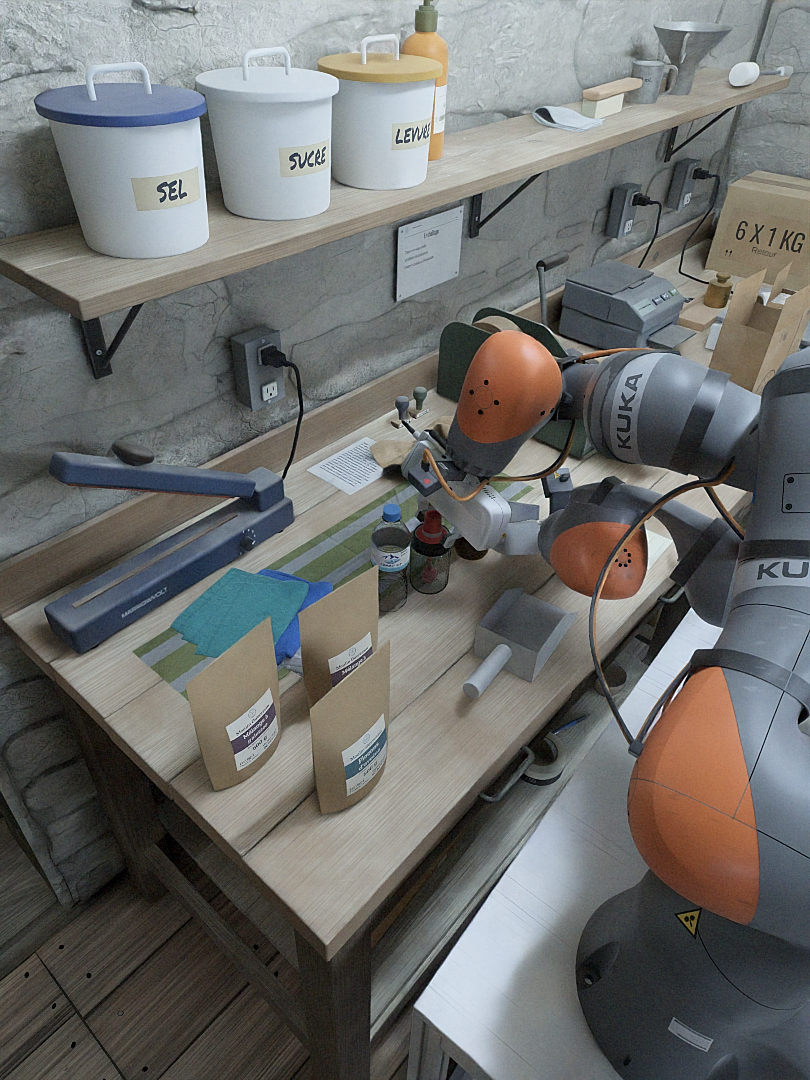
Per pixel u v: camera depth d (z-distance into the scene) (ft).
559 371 3.358
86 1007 5.188
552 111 5.133
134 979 5.326
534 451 5.327
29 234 3.246
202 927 5.105
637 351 3.040
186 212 3.049
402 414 5.482
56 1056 4.980
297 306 4.630
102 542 4.195
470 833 5.411
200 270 3.064
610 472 5.145
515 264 6.265
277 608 3.933
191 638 3.853
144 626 3.932
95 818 5.347
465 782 3.274
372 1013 4.532
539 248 6.439
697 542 3.200
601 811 3.545
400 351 5.608
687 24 6.086
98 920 5.616
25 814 4.857
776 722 2.124
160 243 3.048
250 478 4.255
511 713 3.563
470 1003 2.917
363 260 4.900
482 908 3.188
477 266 5.883
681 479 5.099
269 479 4.353
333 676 3.333
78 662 3.737
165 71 3.461
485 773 3.326
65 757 4.903
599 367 3.076
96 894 5.855
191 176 3.001
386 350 5.474
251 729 3.101
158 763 3.313
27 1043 5.033
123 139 2.777
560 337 6.780
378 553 3.755
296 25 3.847
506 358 3.216
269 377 4.497
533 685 3.696
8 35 2.946
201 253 3.144
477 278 5.941
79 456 3.399
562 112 5.212
